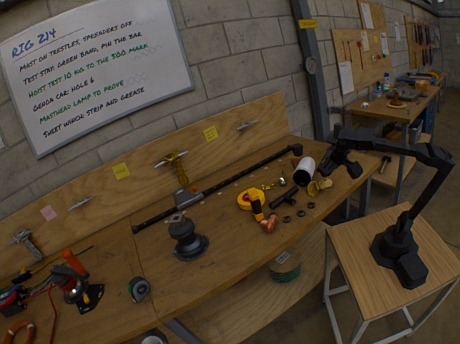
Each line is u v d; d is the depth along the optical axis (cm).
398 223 64.0
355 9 167.9
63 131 86.6
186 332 68.2
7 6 50.5
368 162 99.2
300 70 151.5
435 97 189.7
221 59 120.0
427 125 235.0
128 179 108.8
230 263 70.3
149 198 117.6
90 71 85.8
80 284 67.7
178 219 74.1
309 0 138.0
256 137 142.9
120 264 79.6
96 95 90.9
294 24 137.7
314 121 172.9
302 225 77.2
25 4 56.7
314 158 117.6
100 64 87.3
